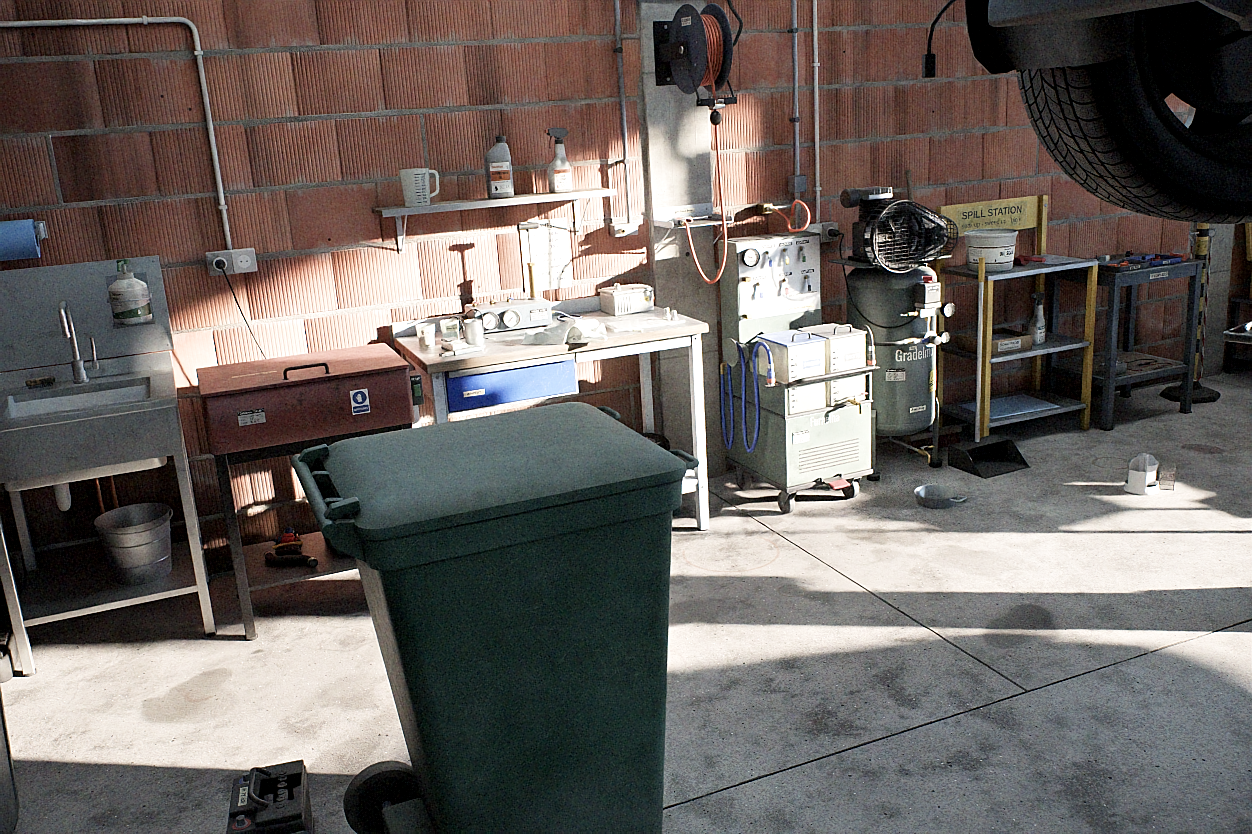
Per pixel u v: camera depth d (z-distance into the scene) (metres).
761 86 4.839
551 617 2.174
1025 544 4.204
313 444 3.765
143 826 2.825
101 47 3.816
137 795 2.960
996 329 5.478
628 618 2.248
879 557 4.171
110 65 3.839
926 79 5.168
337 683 3.487
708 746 3.017
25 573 4.100
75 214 3.899
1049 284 5.686
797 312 4.799
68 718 3.380
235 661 3.676
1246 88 2.041
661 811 2.443
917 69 5.134
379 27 4.160
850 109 5.044
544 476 2.114
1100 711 3.064
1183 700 3.092
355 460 2.284
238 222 4.118
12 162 3.788
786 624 3.688
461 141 4.377
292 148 4.137
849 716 3.119
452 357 3.975
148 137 3.939
